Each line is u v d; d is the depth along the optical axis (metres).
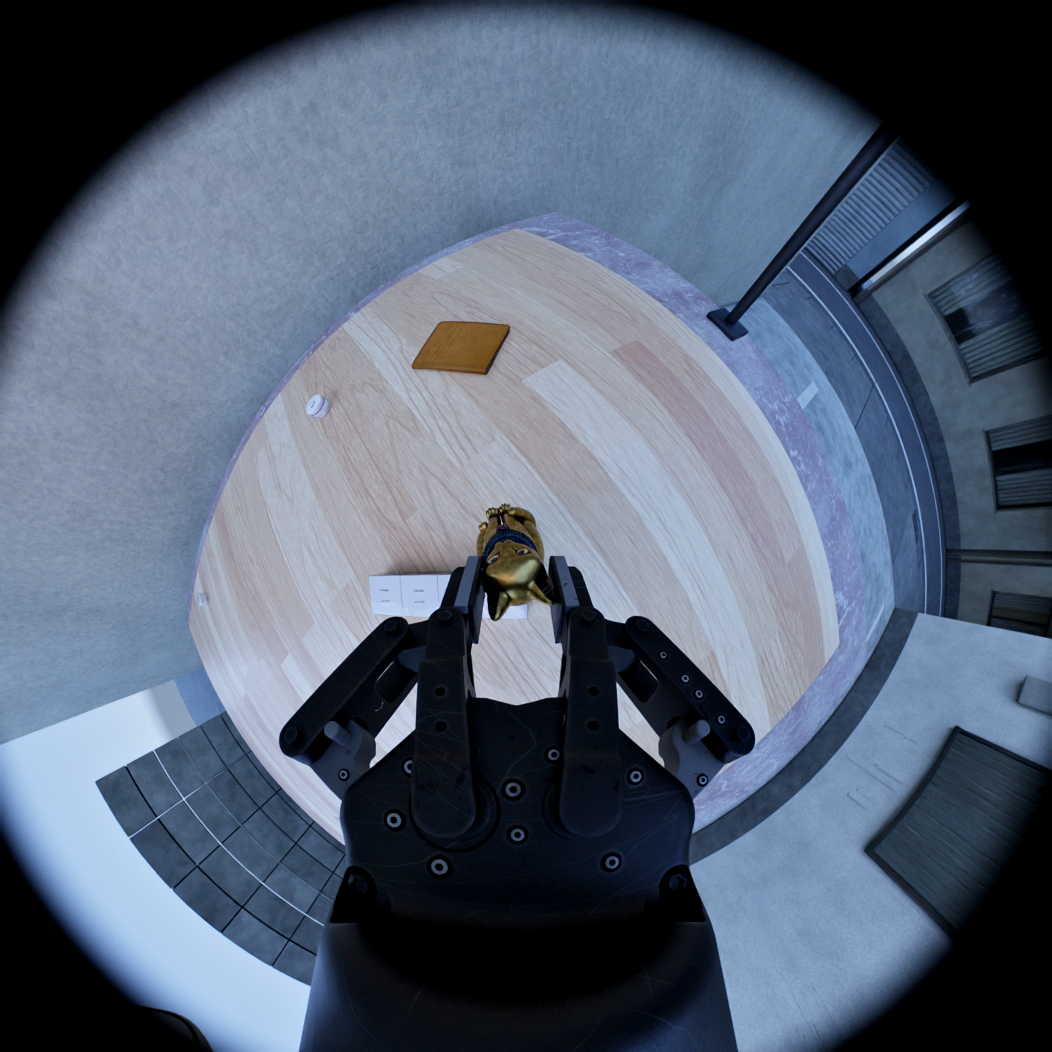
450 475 0.234
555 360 0.214
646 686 0.075
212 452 0.263
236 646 0.304
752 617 0.215
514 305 0.210
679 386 0.203
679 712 0.053
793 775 0.885
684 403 0.204
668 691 0.057
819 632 0.200
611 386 0.212
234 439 0.298
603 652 0.067
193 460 0.225
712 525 0.214
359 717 0.055
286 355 0.258
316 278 0.160
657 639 0.069
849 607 0.187
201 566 0.309
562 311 0.206
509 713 0.053
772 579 0.208
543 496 0.228
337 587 0.257
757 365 0.180
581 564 0.230
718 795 0.236
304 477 0.252
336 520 0.250
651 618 0.228
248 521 0.271
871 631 0.832
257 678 0.301
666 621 0.226
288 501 0.257
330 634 0.264
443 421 0.231
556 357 0.214
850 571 0.184
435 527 0.240
